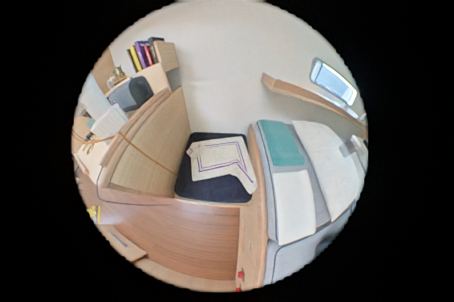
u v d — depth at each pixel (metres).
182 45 0.299
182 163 0.513
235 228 0.597
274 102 0.502
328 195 0.173
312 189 0.255
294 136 0.454
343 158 0.172
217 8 0.139
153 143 0.306
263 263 0.142
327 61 0.183
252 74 0.406
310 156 0.317
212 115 0.634
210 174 0.456
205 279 0.247
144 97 0.248
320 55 0.184
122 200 0.645
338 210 0.108
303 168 0.323
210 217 0.668
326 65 0.203
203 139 0.617
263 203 0.308
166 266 0.290
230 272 0.307
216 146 0.567
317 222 0.165
